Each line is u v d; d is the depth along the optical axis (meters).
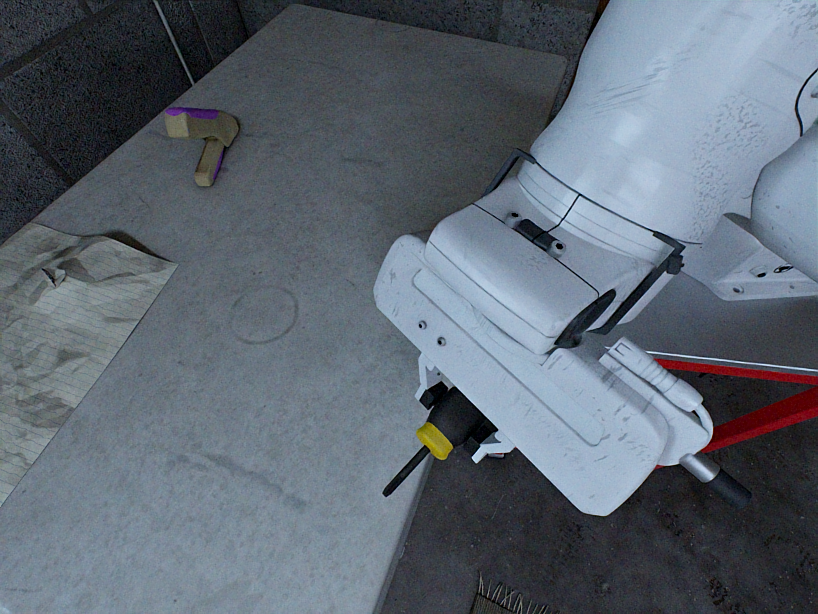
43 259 0.484
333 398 0.405
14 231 0.709
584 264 0.152
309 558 0.334
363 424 0.392
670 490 1.138
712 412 1.255
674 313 0.547
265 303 0.464
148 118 0.874
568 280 0.145
